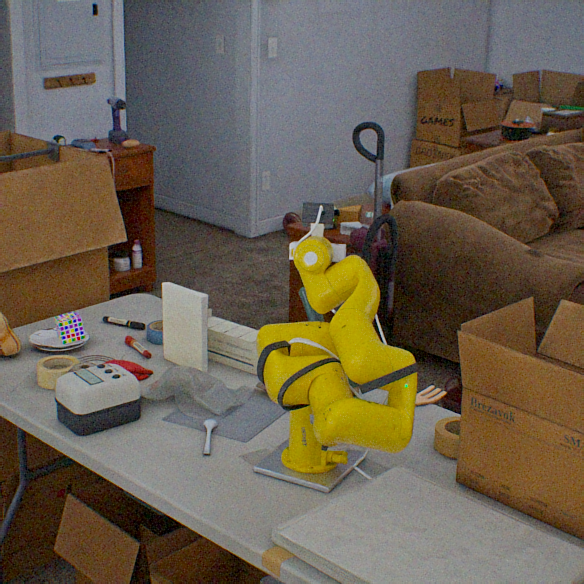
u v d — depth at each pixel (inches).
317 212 90.54
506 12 302.75
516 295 162.70
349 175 278.64
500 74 308.94
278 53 249.21
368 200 273.49
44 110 207.04
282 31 248.38
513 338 90.72
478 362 83.78
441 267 171.91
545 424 81.31
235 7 242.51
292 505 85.41
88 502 117.68
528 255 164.81
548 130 230.41
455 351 179.41
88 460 93.04
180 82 264.20
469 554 76.81
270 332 85.96
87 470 125.33
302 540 78.17
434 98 282.34
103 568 109.92
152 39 267.89
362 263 85.98
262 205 257.83
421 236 173.54
